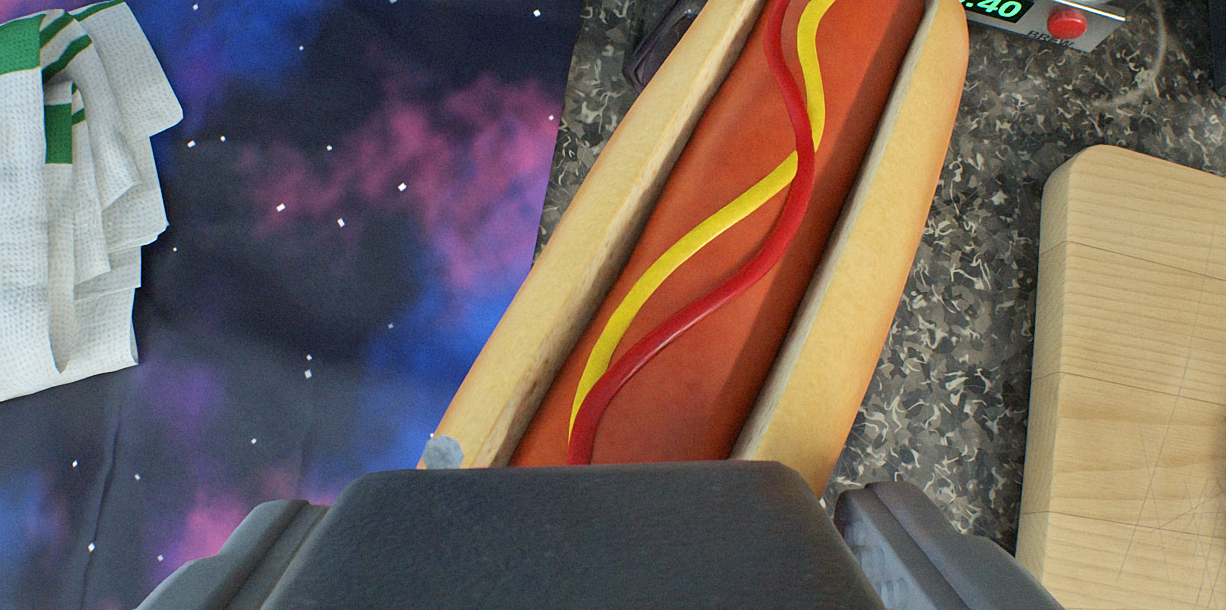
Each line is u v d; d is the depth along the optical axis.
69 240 0.270
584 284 0.130
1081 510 0.282
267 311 0.284
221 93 0.297
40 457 0.268
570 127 0.314
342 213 0.297
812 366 0.122
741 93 0.143
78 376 0.265
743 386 0.127
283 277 0.289
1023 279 0.320
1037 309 0.314
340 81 0.306
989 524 0.298
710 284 0.127
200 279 0.282
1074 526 0.281
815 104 0.140
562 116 0.315
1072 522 0.281
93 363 0.263
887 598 0.103
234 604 0.095
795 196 0.133
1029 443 0.302
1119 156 0.314
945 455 0.302
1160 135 0.341
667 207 0.136
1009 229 0.323
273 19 0.307
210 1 0.307
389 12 0.315
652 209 0.143
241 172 0.294
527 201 0.305
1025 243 0.323
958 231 0.321
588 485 0.050
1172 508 0.286
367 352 0.285
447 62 0.312
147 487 0.268
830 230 0.142
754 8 0.154
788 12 0.150
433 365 0.286
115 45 0.292
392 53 0.312
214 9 0.306
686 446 0.120
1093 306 0.299
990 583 0.093
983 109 0.334
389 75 0.310
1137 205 0.311
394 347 0.287
